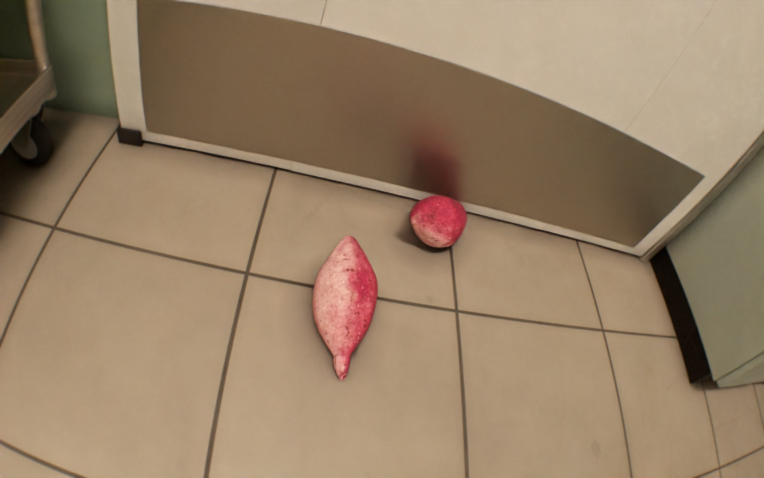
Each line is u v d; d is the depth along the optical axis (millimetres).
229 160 623
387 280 569
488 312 584
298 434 406
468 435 456
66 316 393
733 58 403
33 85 377
